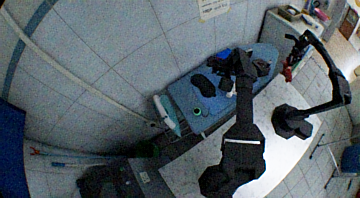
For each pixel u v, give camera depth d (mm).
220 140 599
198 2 449
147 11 391
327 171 680
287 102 572
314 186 699
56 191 373
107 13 312
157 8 399
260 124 575
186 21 516
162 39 540
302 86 1315
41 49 216
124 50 480
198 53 749
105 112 714
